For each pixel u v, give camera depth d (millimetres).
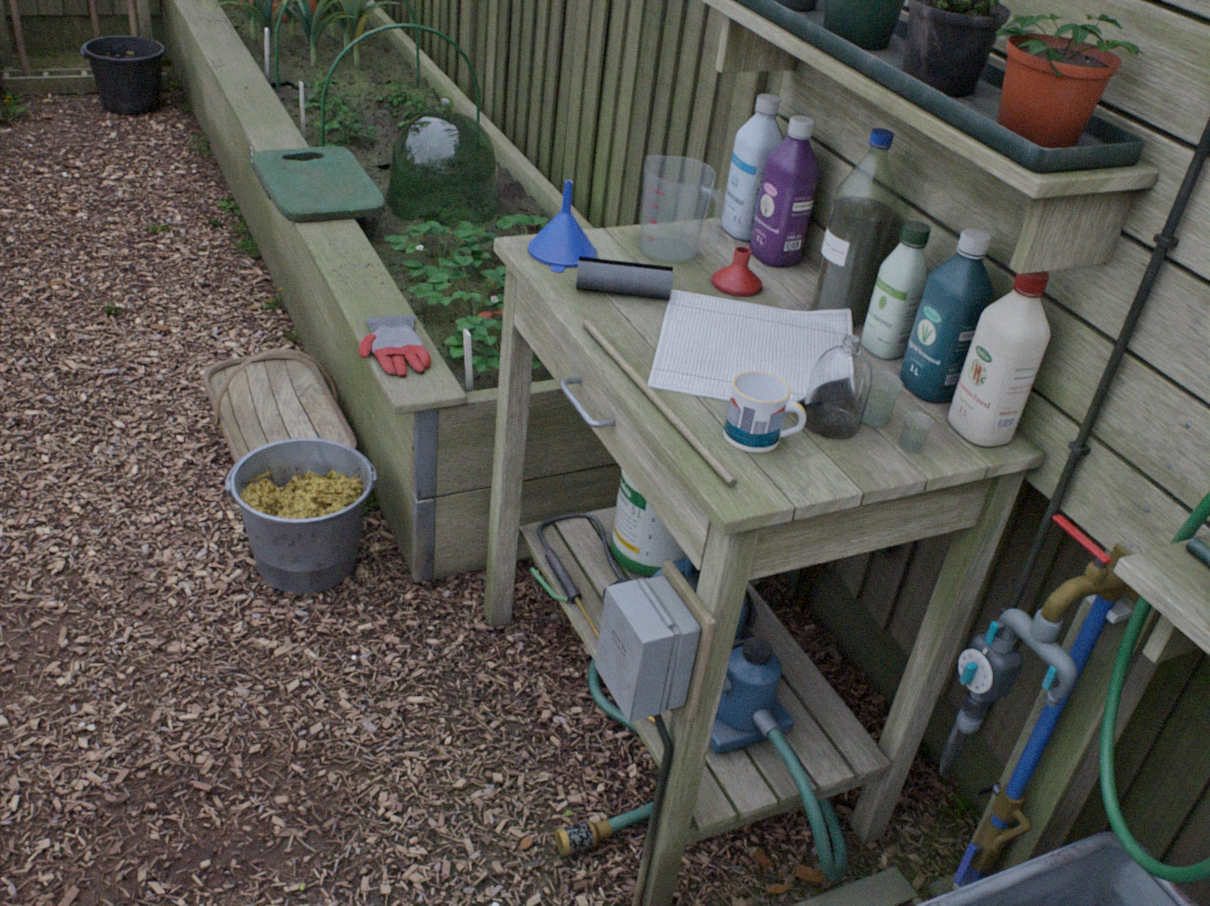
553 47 3331
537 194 3251
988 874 1884
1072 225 1401
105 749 2084
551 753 2187
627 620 1522
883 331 1759
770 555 1523
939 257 1752
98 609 2371
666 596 1566
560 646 2434
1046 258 1415
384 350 2348
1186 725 1715
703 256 2010
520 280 1898
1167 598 1273
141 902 1857
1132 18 1384
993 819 1786
